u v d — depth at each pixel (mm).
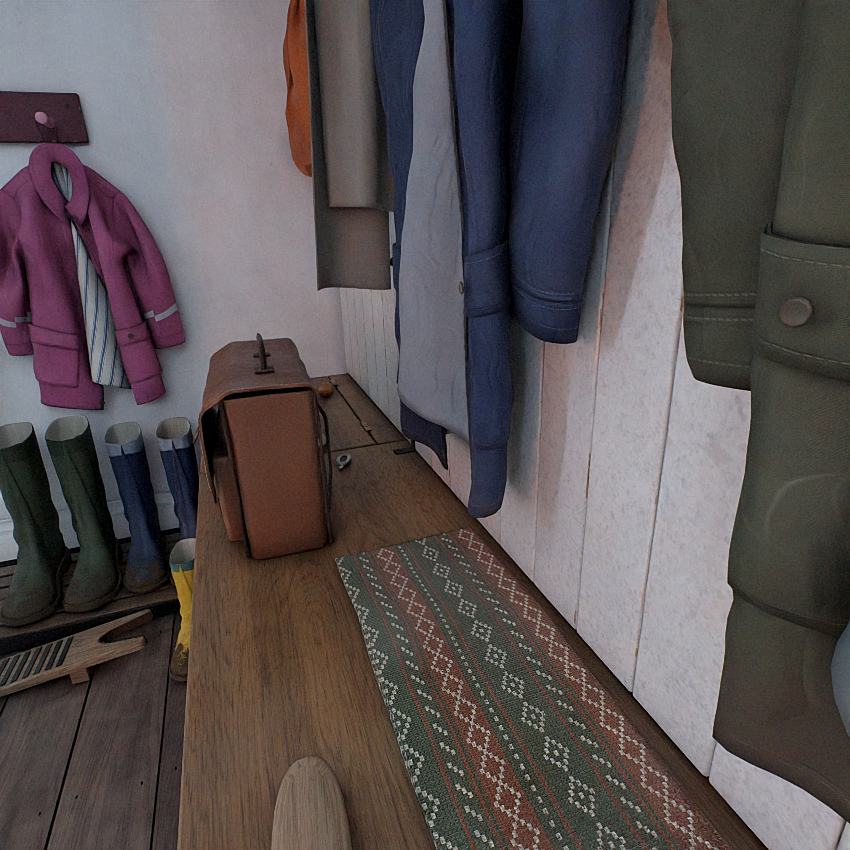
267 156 1458
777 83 244
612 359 481
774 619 278
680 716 467
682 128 296
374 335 1276
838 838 347
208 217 1459
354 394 1468
